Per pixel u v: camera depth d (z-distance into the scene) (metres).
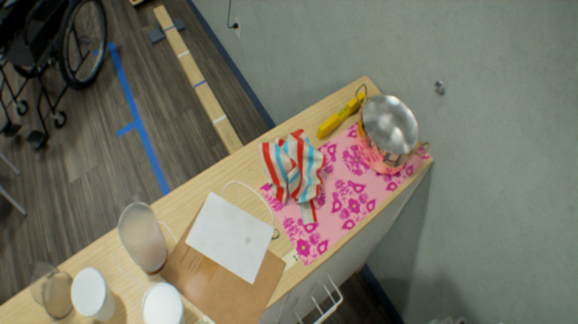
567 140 0.644
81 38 2.077
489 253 1.011
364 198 1.008
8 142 1.961
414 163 1.093
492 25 0.747
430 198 1.203
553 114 0.664
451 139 1.022
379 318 1.749
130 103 2.245
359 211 0.985
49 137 1.943
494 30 0.747
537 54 0.655
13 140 1.976
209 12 2.459
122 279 0.808
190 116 2.245
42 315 0.715
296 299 1.081
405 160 1.012
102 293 0.686
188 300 0.807
